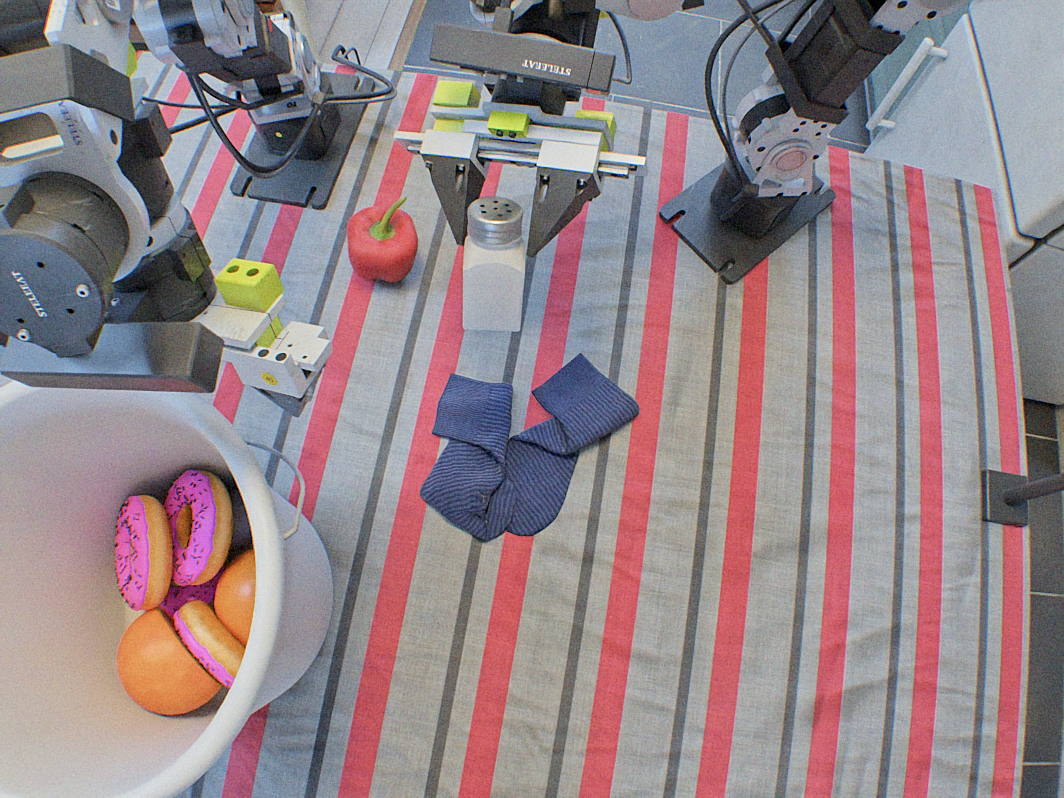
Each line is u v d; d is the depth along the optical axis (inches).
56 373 11.83
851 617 25.20
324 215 29.86
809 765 23.34
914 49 55.16
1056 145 32.46
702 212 30.34
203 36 16.61
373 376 27.50
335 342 27.90
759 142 24.52
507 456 26.50
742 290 29.59
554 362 28.06
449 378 27.41
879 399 28.24
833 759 23.42
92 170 9.80
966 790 23.04
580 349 28.30
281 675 18.68
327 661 23.87
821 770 23.28
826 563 25.86
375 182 30.54
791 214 30.60
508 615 24.75
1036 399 57.58
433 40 16.16
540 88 17.62
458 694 23.74
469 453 26.37
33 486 18.15
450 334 28.25
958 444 27.75
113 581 23.09
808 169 25.92
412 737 23.17
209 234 29.32
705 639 24.76
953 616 25.32
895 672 24.55
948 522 26.60
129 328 11.98
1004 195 37.58
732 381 28.17
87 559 21.57
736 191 28.57
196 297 13.95
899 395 28.35
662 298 29.26
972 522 26.64
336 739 22.99
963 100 42.89
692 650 24.61
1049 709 50.07
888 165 32.50
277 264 28.96
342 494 25.89
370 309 28.45
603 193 30.88
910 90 51.39
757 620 25.05
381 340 28.02
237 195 29.90
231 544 22.61
